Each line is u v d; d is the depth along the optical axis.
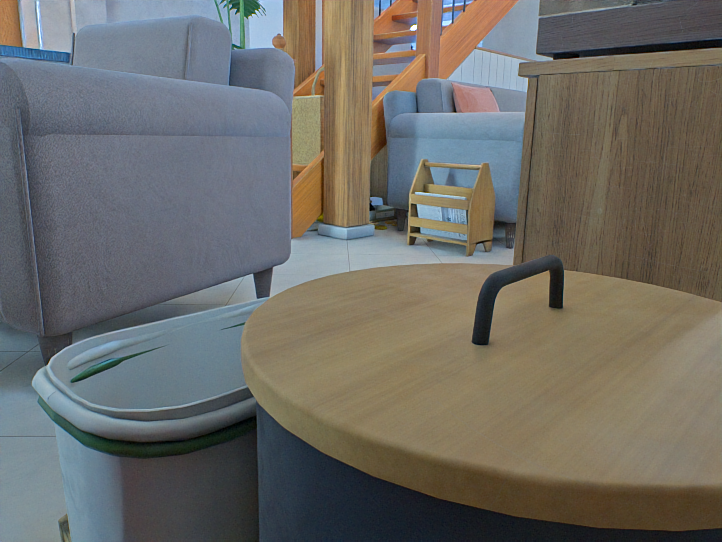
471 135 2.772
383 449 0.216
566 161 0.975
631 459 0.207
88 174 1.096
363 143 2.925
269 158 1.594
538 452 0.211
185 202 1.331
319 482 0.256
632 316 0.376
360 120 2.881
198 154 1.349
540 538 0.208
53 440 0.991
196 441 0.432
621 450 0.213
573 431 0.226
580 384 0.270
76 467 0.460
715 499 0.193
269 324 0.345
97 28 1.688
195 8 7.534
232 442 0.458
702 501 0.192
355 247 2.748
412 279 0.461
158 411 0.417
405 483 0.214
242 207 1.516
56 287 1.069
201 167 1.363
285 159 1.662
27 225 1.015
